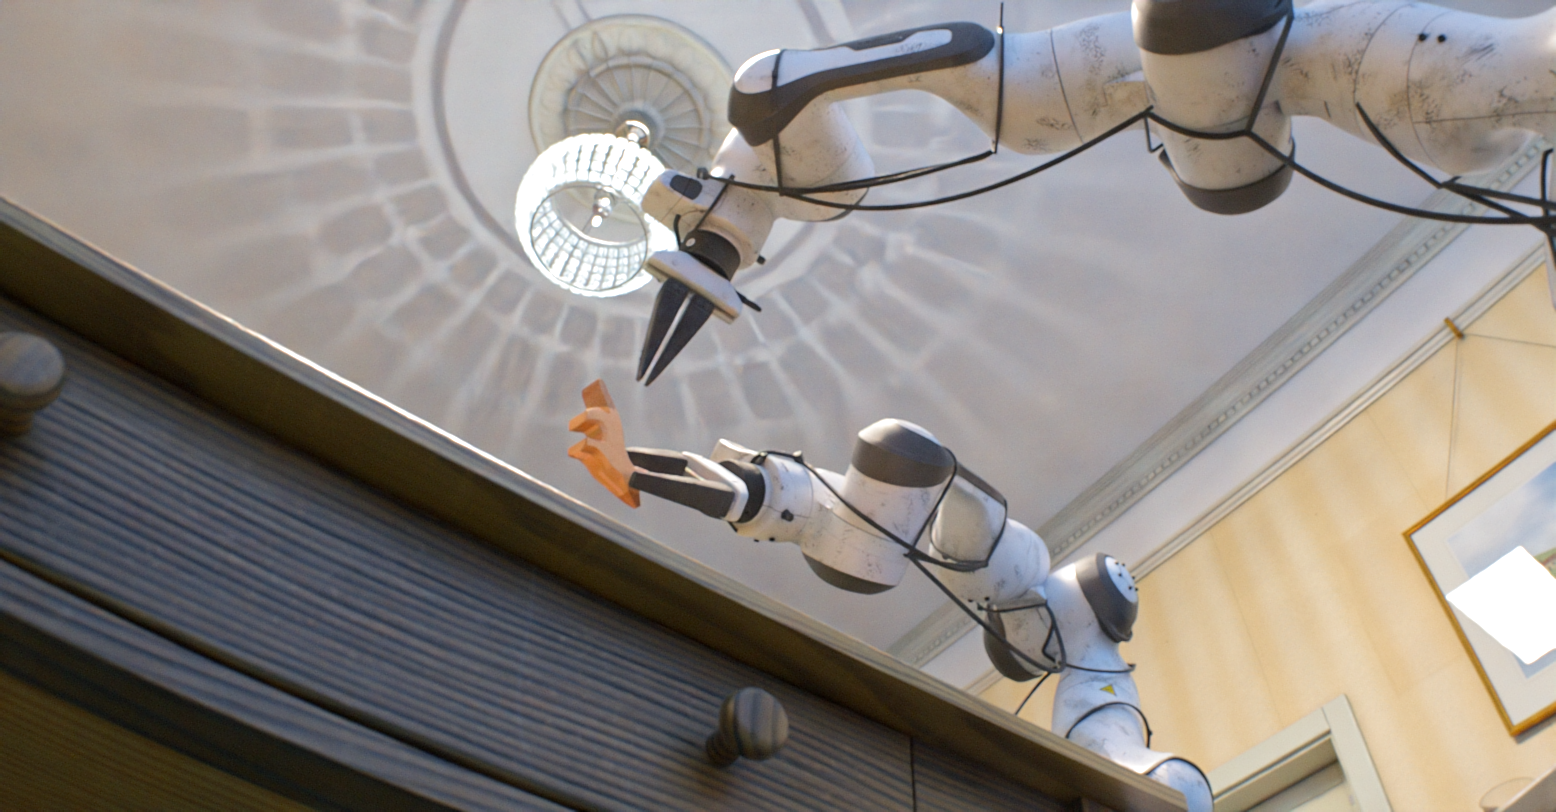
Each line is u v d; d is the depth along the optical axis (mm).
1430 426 2135
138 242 2534
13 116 2289
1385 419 2260
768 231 995
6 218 316
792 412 2845
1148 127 785
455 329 2696
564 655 391
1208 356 2669
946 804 470
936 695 467
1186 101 716
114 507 311
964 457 2932
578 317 2660
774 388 2792
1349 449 2316
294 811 372
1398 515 2104
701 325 943
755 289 2587
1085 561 1219
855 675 458
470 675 359
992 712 485
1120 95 800
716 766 400
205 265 2579
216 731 301
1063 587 1215
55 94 2254
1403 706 1872
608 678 397
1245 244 2443
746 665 449
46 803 390
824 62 870
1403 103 606
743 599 430
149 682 286
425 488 390
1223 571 2489
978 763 504
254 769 315
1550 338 1945
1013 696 2957
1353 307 2491
